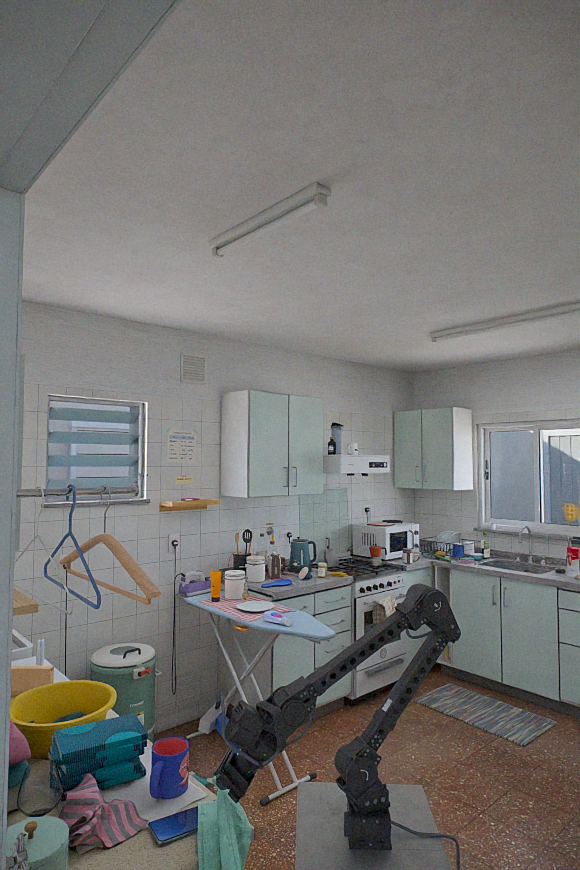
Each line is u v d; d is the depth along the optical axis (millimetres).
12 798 1240
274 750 1113
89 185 1709
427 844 1170
